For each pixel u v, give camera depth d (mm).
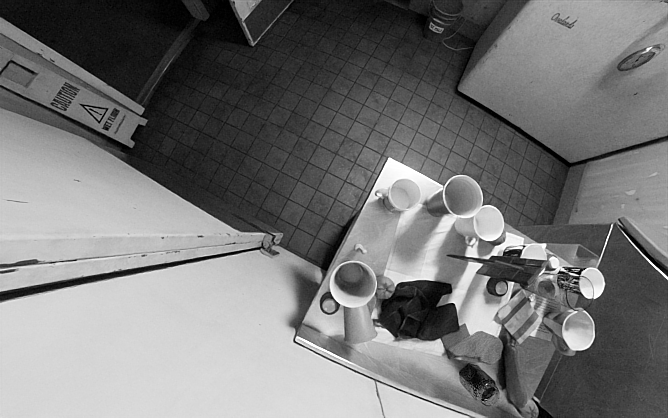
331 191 1411
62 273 228
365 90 1457
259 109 1442
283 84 1455
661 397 415
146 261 366
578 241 696
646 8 685
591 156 1238
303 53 1473
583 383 504
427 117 1450
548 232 850
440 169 1428
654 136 976
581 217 1204
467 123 1451
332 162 1423
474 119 1454
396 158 1429
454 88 1468
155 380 203
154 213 460
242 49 1473
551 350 502
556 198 1426
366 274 455
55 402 152
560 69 913
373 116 1445
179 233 439
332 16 1498
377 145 1433
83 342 195
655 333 447
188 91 1449
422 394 428
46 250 204
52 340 185
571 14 742
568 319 473
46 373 164
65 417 147
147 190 603
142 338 242
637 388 436
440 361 500
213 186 1407
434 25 1346
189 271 483
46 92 943
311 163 1421
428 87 1465
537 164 1440
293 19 1494
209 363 271
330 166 1421
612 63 810
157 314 298
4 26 840
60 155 449
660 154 975
